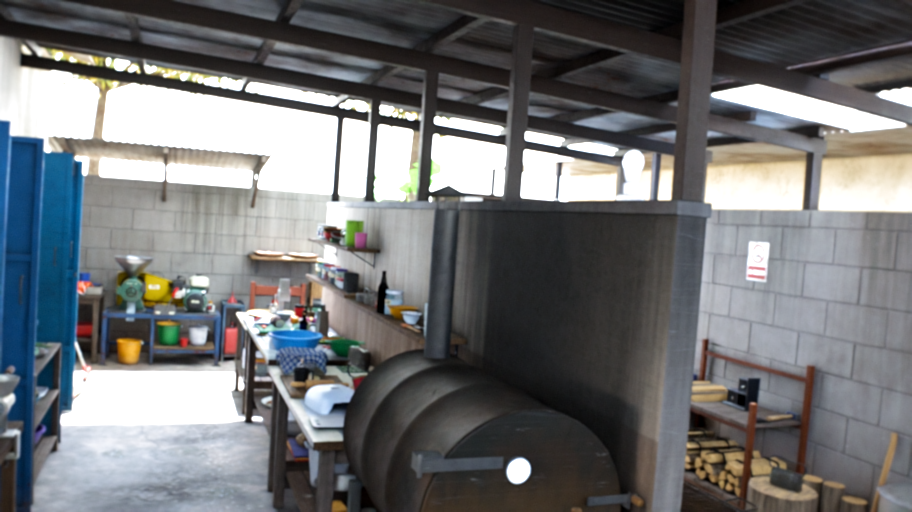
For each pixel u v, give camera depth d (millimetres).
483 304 3113
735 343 5569
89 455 4964
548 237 2609
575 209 2428
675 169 1986
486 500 1893
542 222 2657
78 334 7855
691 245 1963
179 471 4818
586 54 3989
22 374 3904
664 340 1968
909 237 4250
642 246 2084
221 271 8801
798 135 4982
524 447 1922
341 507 3694
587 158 7127
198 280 8159
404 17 3711
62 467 4693
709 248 5904
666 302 1969
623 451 2113
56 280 5061
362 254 5109
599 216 2303
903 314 4260
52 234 5035
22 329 3892
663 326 1975
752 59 3643
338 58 4764
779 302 5179
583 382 2339
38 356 4480
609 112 5131
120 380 7132
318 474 3140
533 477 1937
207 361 8344
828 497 4480
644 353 2048
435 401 2152
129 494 4359
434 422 2051
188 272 8672
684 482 2837
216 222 8749
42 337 5051
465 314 3294
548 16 3014
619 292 2179
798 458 4851
